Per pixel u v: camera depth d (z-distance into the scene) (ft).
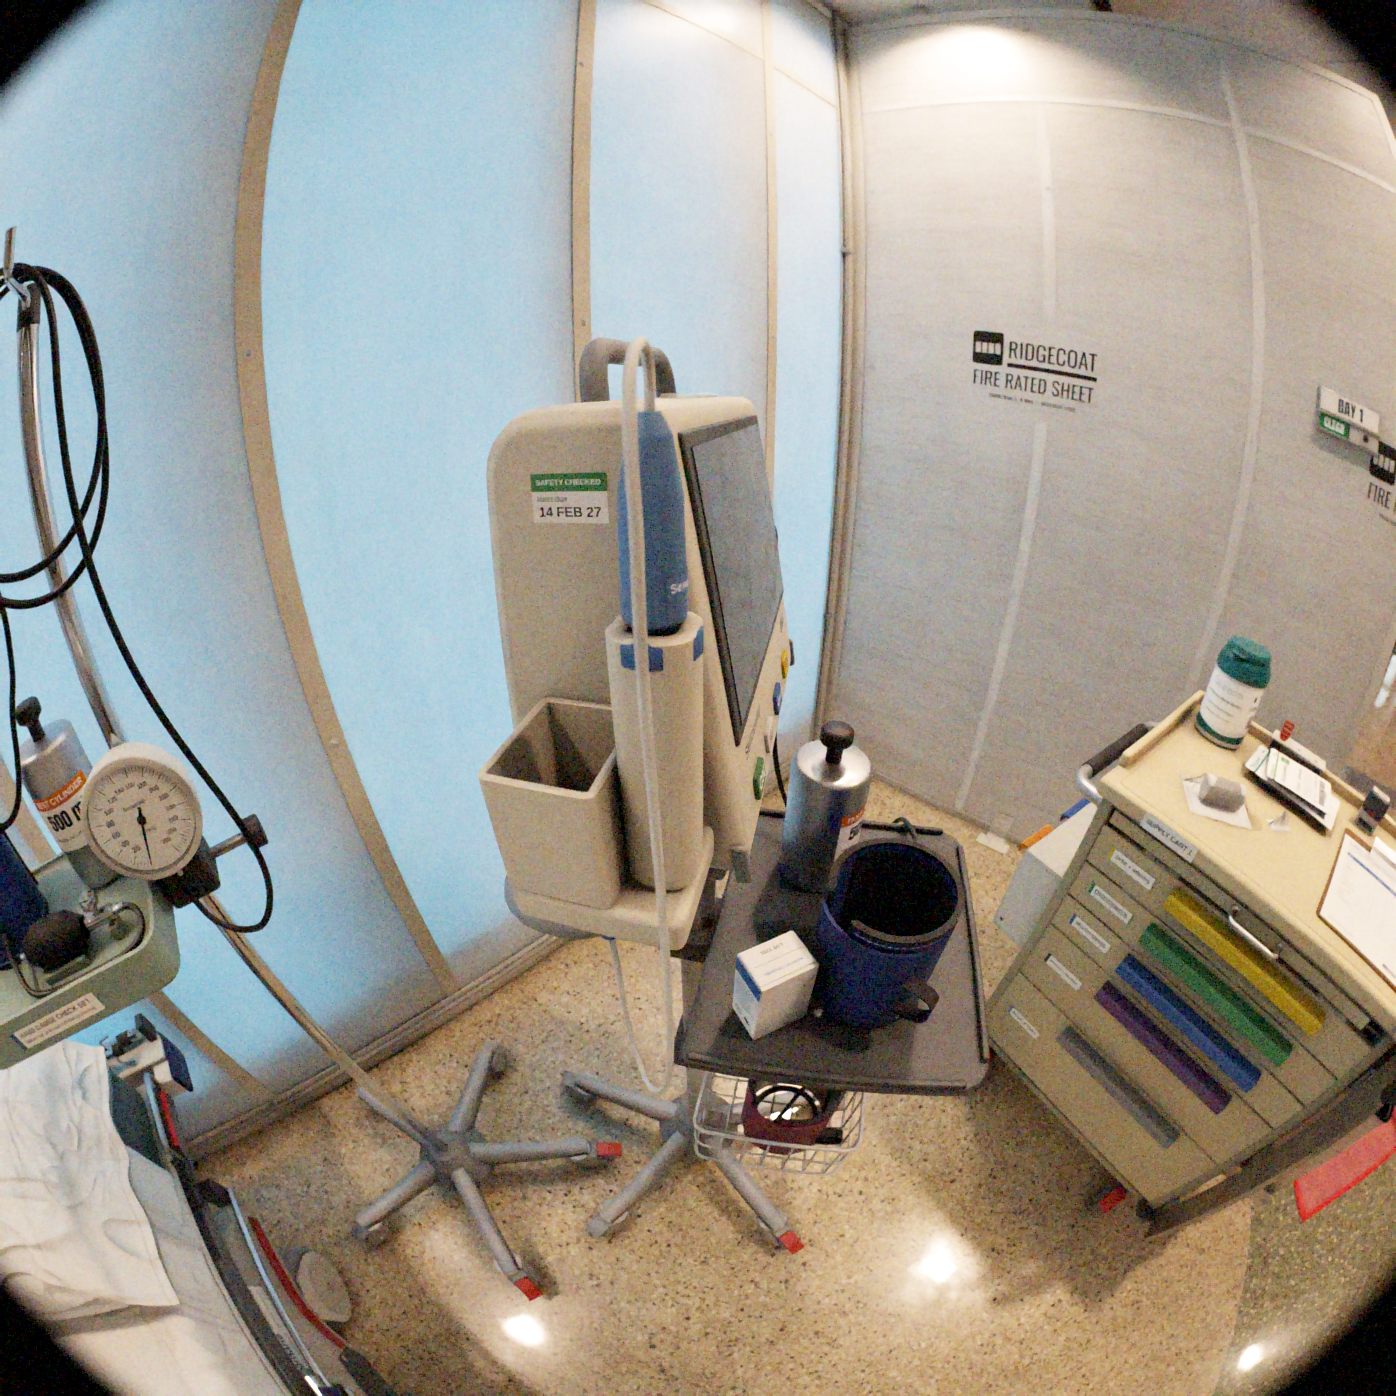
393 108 1.514
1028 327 3.744
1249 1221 1.339
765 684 1.301
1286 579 2.885
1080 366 3.585
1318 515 2.479
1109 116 2.110
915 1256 2.238
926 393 4.690
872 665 6.332
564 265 2.676
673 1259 2.379
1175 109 1.614
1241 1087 1.347
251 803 2.407
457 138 1.847
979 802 5.907
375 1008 3.378
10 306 0.611
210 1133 2.267
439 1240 2.289
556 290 2.719
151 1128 1.275
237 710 2.241
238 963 2.470
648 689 0.577
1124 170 2.364
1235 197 1.770
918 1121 3.186
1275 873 1.543
